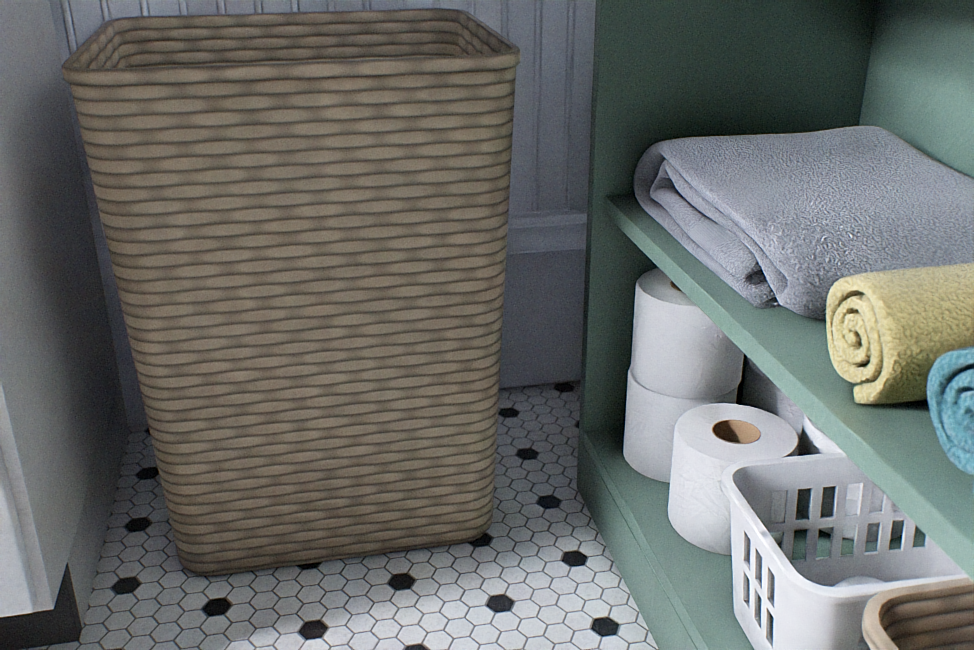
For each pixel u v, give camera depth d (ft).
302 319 3.012
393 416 3.228
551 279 4.396
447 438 3.307
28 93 3.111
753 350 2.319
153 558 3.493
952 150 2.939
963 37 2.853
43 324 3.026
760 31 3.196
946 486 1.759
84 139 2.720
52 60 3.480
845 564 2.847
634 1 3.078
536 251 4.309
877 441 1.896
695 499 3.000
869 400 1.981
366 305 3.033
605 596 3.291
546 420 4.335
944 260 2.394
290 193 2.831
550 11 3.960
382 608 3.246
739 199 2.594
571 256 4.369
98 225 3.961
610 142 3.251
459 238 2.994
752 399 3.444
